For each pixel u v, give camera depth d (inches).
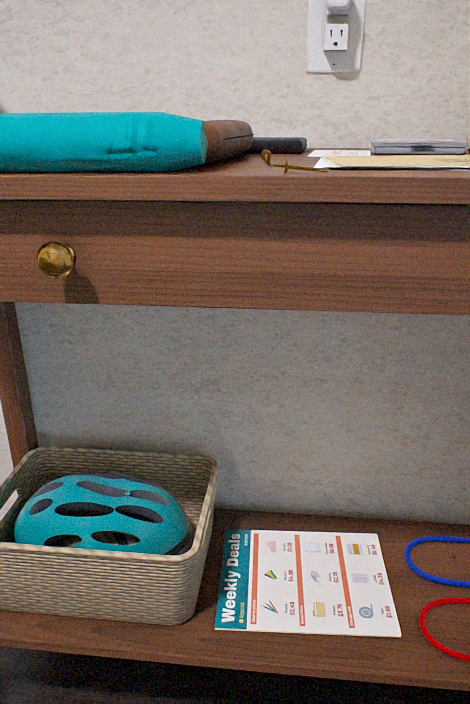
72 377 38.39
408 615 31.73
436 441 37.24
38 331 37.30
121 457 37.63
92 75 30.80
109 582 29.99
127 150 19.27
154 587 29.78
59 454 38.09
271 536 37.44
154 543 31.89
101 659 38.31
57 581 30.42
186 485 37.74
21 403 37.15
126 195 19.71
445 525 38.50
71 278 22.08
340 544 36.71
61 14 29.78
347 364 35.80
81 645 30.11
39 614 31.97
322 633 30.63
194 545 29.51
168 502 33.75
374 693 35.93
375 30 28.50
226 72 30.02
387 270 20.60
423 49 28.60
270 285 21.31
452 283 20.52
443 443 37.25
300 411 37.48
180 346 36.59
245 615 31.64
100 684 36.63
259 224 20.46
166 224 20.83
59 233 21.42
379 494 39.35
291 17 28.69
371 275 20.74
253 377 36.89
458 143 25.76
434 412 36.44
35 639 30.46
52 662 38.11
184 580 29.54
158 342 36.65
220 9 28.90
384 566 34.92
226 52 29.64
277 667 29.05
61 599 31.11
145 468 37.69
